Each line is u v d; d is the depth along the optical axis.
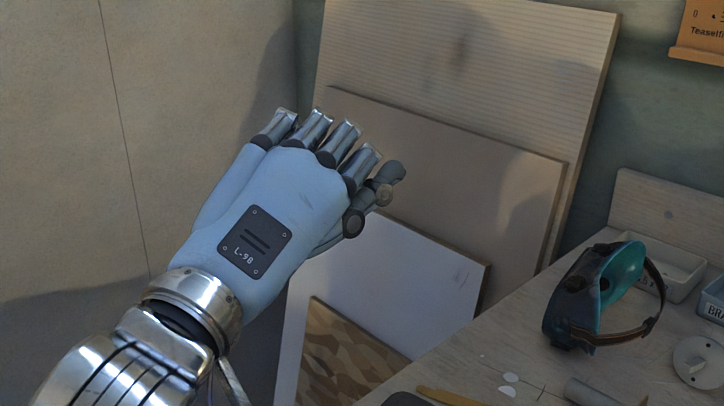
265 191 0.416
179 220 1.298
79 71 1.061
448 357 0.673
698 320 0.726
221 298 0.378
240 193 0.419
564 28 0.865
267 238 0.408
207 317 0.369
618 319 0.728
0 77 0.981
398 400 0.522
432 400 0.618
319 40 1.286
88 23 1.045
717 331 0.709
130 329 0.361
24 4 0.970
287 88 1.378
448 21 0.999
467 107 0.994
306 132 0.452
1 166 1.026
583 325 0.626
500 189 0.948
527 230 0.924
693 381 0.629
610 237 0.892
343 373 1.214
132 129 1.161
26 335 1.152
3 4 0.951
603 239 0.887
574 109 0.869
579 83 0.859
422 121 1.038
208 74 1.232
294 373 1.348
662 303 0.684
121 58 1.103
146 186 1.220
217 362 0.397
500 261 0.964
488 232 0.973
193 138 1.256
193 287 0.371
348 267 1.184
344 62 1.176
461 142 0.988
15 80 0.997
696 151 0.812
